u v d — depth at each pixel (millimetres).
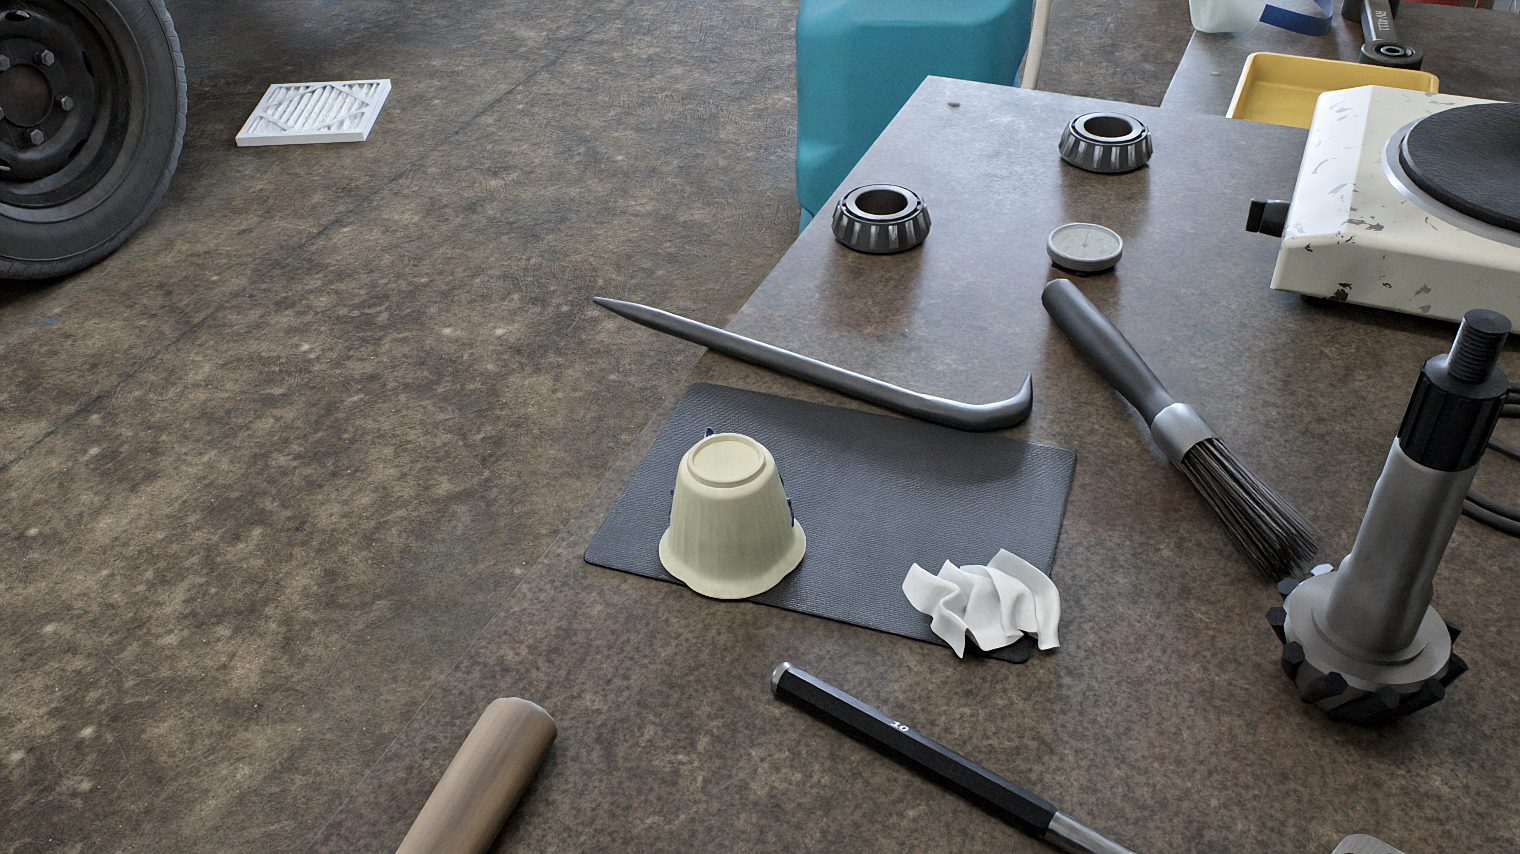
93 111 2641
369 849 546
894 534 682
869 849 537
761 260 2614
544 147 3052
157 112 2734
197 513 2075
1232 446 729
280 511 2070
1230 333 815
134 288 2625
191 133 3190
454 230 2760
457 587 1921
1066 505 697
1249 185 963
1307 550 649
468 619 1869
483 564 1957
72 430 2260
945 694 599
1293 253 806
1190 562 659
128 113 2694
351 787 1648
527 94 3292
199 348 2445
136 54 2663
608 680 614
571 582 666
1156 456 725
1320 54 1381
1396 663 551
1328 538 669
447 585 1925
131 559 1996
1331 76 1289
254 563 1978
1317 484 702
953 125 1061
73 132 2615
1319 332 812
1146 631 624
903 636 627
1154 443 734
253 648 1841
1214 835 536
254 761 1686
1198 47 1408
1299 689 593
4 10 2420
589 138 3080
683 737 586
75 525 2064
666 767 573
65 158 2606
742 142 3032
